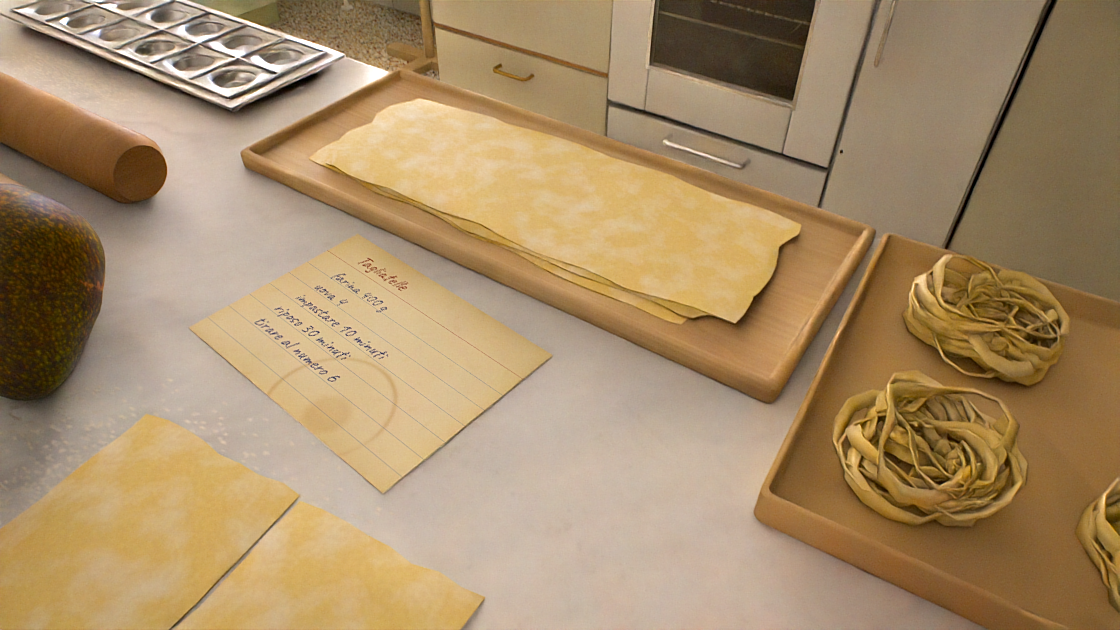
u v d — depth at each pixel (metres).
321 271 0.420
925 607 0.283
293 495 0.314
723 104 1.660
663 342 0.369
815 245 0.435
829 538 0.292
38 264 0.330
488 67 2.001
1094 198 1.377
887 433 0.305
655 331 0.373
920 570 0.277
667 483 0.322
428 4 2.403
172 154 0.509
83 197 0.471
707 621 0.278
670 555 0.298
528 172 0.477
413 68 2.455
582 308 0.389
